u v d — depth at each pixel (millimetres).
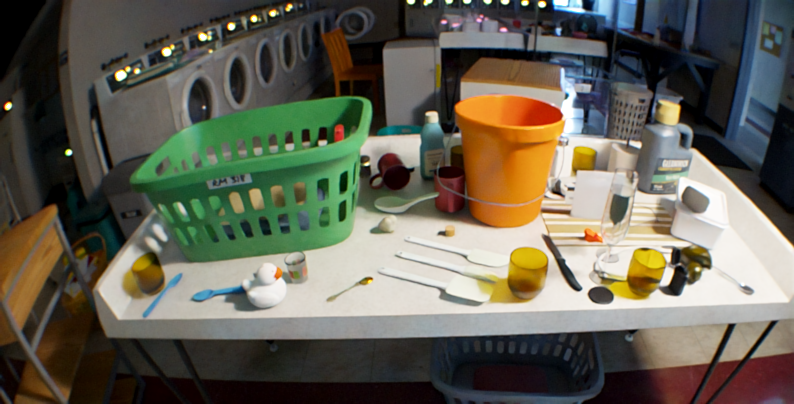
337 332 850
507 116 1074
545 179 1006
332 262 953
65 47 1425
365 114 935
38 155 2995
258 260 959
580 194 1060
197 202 1070
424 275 922
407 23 6845
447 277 919
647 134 1146
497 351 1768
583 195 1062
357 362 1793
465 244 1011
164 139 2199
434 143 1182
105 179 1907
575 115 4368
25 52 1687
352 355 1821
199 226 864
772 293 906
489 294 858
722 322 906
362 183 1245
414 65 3087
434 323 850
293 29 4057
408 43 3185
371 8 7461
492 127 862
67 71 1573
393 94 3229
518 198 998
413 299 865
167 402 1558
